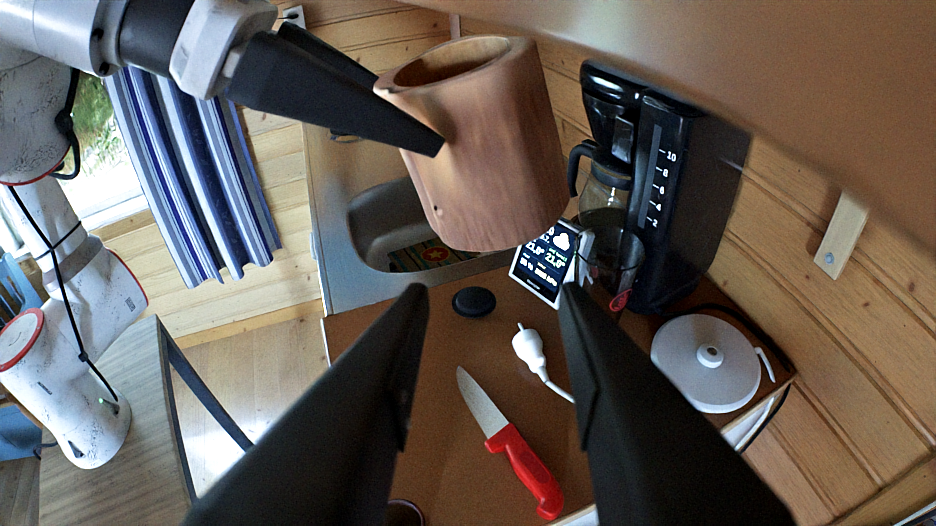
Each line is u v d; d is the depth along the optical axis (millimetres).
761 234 515
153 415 516
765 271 526
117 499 403
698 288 633
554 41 59
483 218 221
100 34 119
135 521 384
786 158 437
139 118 1127
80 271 422
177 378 1653
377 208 976
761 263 527
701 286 636
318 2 1200
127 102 1059
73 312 416
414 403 522
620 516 52
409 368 91
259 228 1523
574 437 467
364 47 1355
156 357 605
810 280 442
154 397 542
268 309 1858
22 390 338
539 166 210
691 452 54
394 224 1021
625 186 583
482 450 466
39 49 113
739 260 570
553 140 215
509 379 540
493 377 544
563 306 109
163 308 1649
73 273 413
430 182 217
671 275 544
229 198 1409
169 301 1642
